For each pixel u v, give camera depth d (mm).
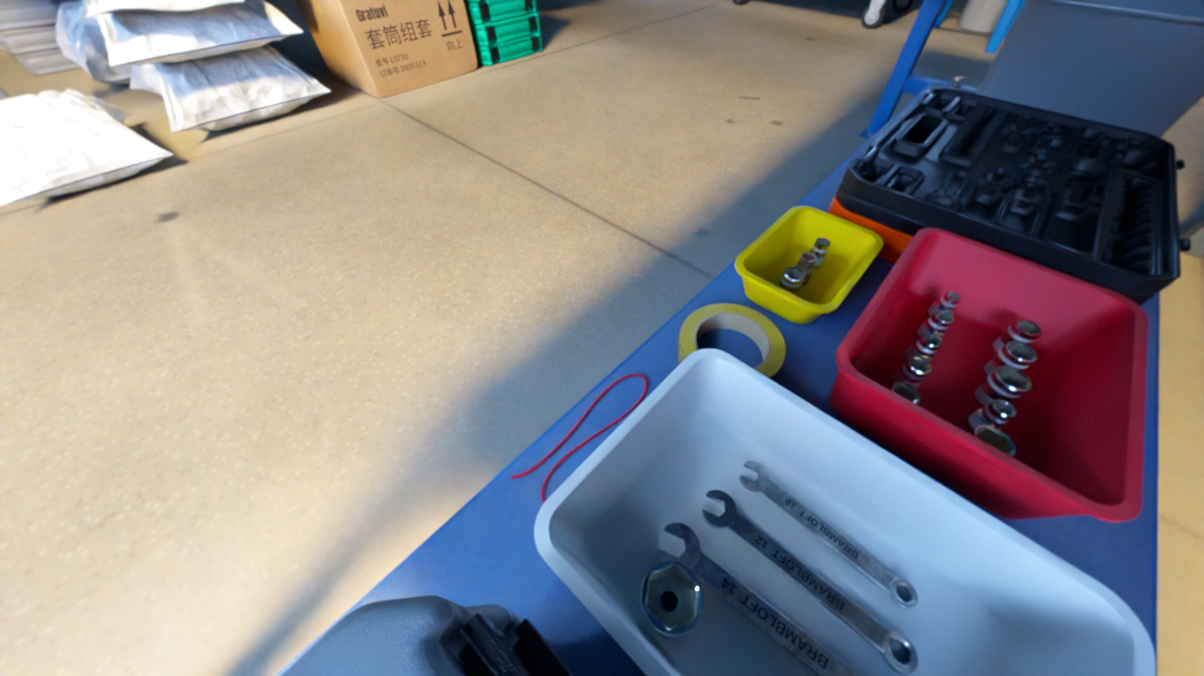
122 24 906
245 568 443
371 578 439
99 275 750
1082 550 319
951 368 430
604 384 415
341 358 631
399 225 863
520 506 336
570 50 1681
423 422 561
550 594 296
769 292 454
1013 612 279
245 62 1101
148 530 467
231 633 406
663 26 1946
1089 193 518
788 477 351
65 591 428
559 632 281
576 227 865
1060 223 500
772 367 402
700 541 317
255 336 659
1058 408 380
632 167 1039
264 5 1043
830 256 545
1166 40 579
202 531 467
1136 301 419
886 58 1656
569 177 1002
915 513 294
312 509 484
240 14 1014
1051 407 390
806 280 504
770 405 338
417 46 1316
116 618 413
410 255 798
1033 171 550
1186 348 662
